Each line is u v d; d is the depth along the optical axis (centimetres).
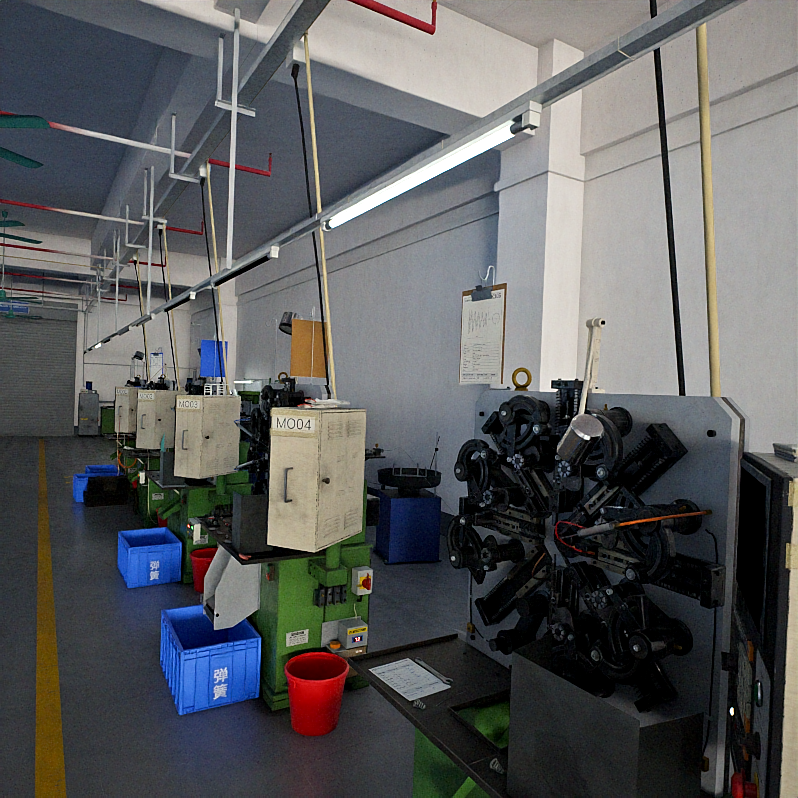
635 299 461.6
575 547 152.1
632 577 129.6
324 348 327.1
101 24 367.7
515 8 450.1
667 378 436.3
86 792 233.7
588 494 153.7
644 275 455.2
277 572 300.2
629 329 465.6
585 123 500.0
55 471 1024.7
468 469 181.4
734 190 397.5
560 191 494.8
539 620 169.7
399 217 758.0
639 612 130.9
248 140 712.5
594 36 481.4
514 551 176.9
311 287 1018.2
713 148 410.7
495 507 185.6
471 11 455.6
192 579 483.0
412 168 188.2
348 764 257.2
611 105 477.4
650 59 447.5
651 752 100.7
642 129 452.7
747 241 389.3
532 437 160.7
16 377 1602.3
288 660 302.3
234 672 302.7
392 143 705.5
